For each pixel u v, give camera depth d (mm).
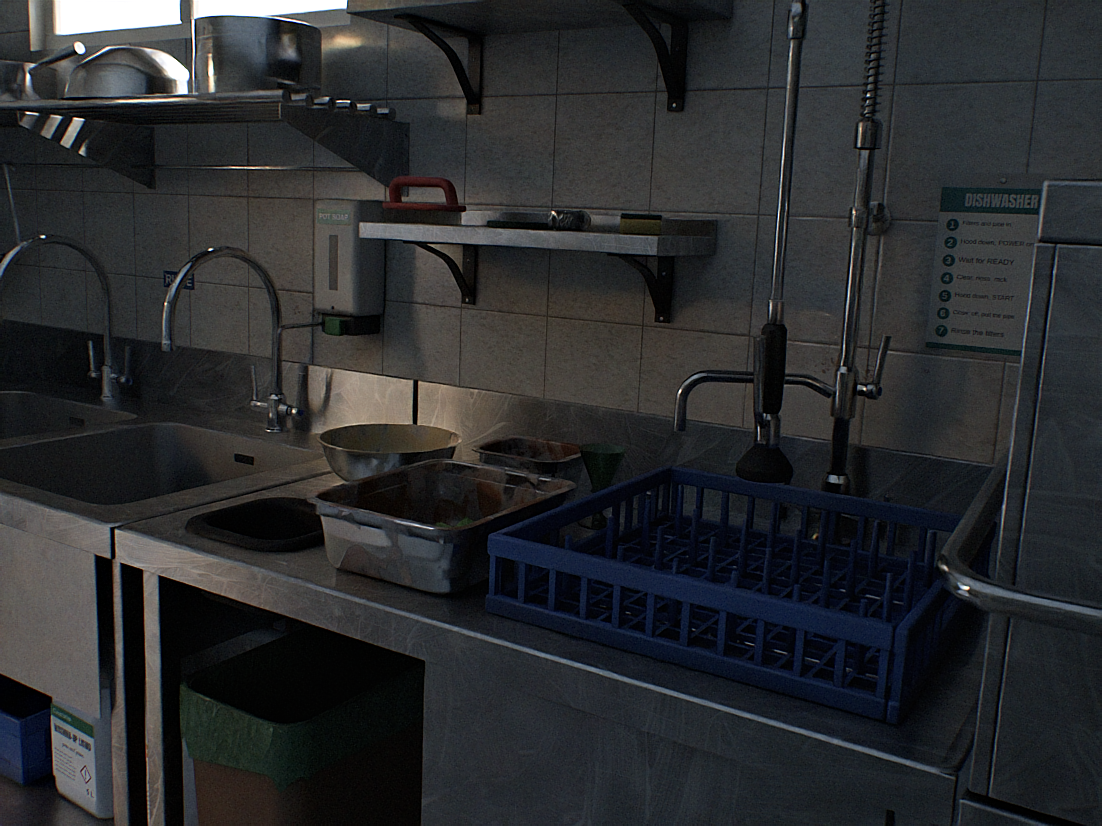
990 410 1577
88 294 2706
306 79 1993
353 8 1797
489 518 1347
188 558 1488
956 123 1553
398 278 2153
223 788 1577
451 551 1316
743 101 1721
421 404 2138
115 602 1645
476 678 1252
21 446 2081
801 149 1680
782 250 1293
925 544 1492
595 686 1145
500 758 1247
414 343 2152
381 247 2141
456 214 1903
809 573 1455
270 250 2338
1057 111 1480
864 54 1610
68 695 1717
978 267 1560
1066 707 865
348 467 1748
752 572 1450
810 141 1671
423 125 2072
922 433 1635
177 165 2379
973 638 1280
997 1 1504
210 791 1596
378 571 1380
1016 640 880
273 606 1405
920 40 1565
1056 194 822
